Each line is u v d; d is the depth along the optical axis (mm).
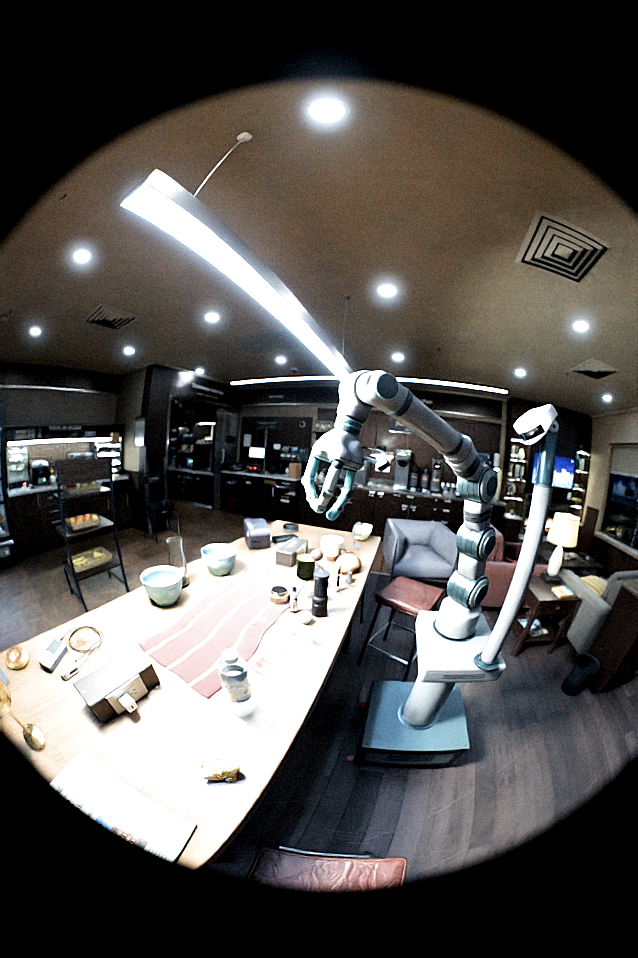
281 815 380
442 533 2629
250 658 588
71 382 2395
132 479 3412
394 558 2379
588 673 733
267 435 5298
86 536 2665
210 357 3175
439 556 2518
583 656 919
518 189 294
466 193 465
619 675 551
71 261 530
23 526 1551
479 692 1154
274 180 526
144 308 1534
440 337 2169
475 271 1053
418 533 2846
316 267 1303
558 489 3495
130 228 563
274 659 598
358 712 1118
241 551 1317
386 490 4063
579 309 905
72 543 2402
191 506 5356
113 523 1788
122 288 1123
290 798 497
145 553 2786
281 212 767
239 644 634
